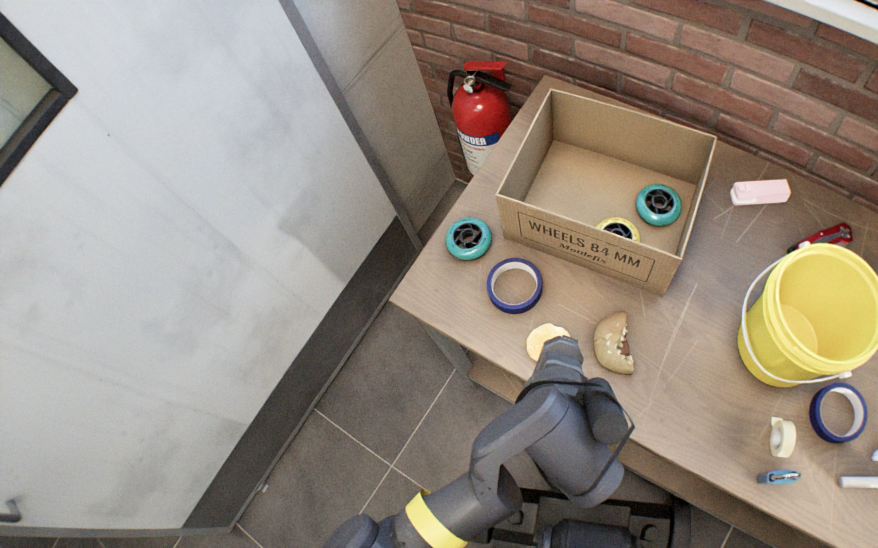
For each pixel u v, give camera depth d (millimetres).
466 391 1627
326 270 1419
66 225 718
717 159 910
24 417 760
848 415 668
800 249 608
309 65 1027
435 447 1569
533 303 854
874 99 682
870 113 707
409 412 1635
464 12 1141
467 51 1269
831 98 740
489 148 1315
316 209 1266
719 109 939
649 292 834
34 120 607
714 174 898
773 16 695
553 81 1070
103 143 719
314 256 1344
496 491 478
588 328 831
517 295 883
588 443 466
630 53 964
